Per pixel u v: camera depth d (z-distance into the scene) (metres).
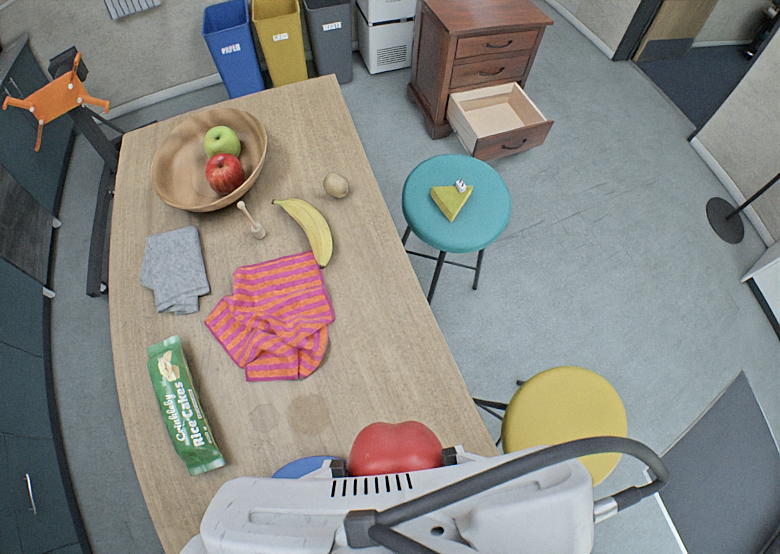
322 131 0.750
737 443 1.177
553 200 1.955
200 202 0.596
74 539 0.450
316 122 0.764
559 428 0.690
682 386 1.387
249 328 0.497
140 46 1.693
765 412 1.267
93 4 1.310
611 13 2.767
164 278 0.489
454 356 1.420
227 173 0.581
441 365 0.511
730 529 0.874
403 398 0.475
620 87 2.709
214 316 0.490
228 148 0.626
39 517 0.374
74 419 0.878
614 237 1.859
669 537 0.920
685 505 1.012
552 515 0.106
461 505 0.128
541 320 1.551
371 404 0.464
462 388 0.493
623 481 1.121
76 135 1.785
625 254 1.802
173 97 2.082
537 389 0.743
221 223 0.596
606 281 1.698
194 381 0.432
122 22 1.509
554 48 2.897
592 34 3.044
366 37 2.184
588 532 0.106
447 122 2.054
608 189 2.053
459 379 0.501
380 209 0.658
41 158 1.289
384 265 0.596
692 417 1.289
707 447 1.185
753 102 1.851
